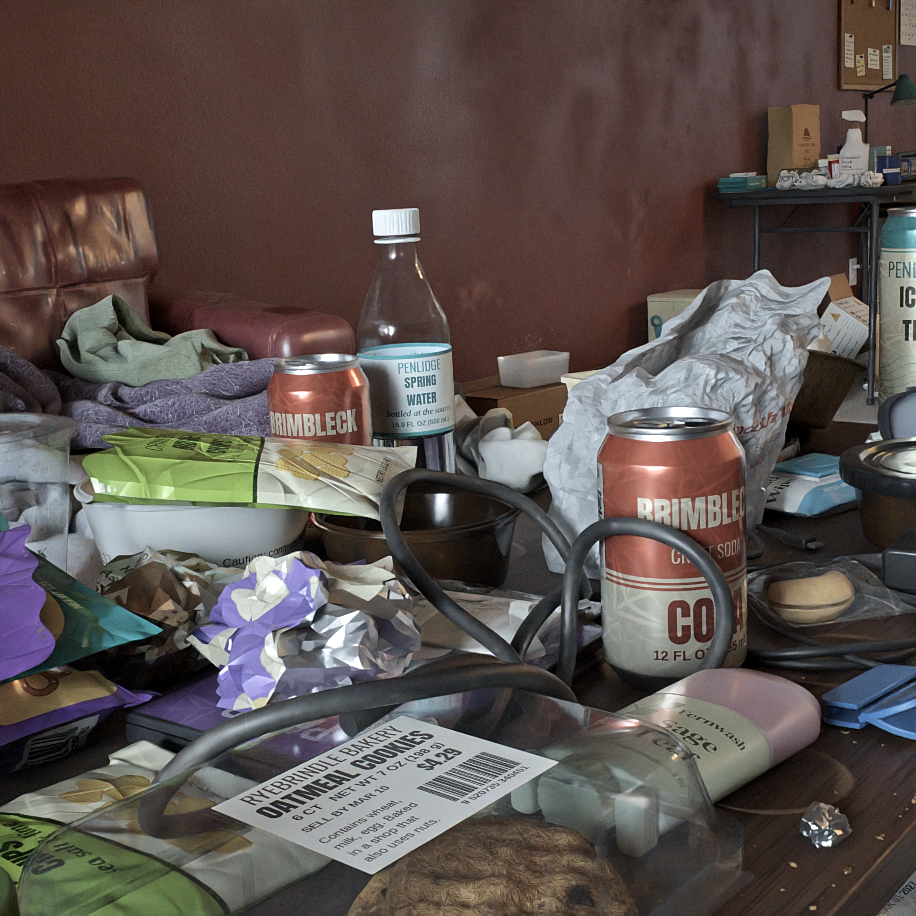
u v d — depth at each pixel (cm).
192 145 293.8
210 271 300.8
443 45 355.9
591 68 410.3
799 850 46.3
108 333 224.9
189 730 55.9
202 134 295.7
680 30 448.9
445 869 40.8
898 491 76.8
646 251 444.3
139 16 280.1
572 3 399.6
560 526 79.3
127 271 241.0
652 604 58.7
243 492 66.9
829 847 46.3
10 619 53.6
